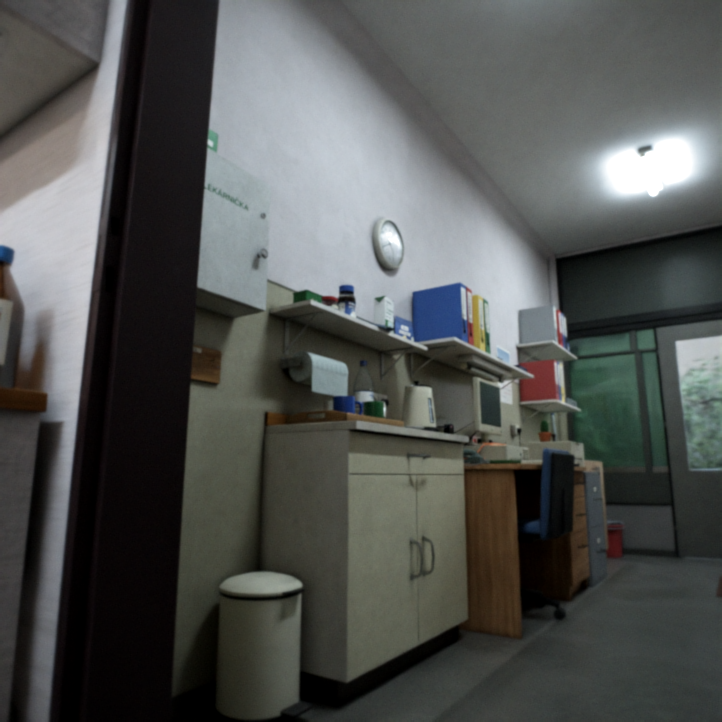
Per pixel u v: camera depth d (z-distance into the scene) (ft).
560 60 9.730
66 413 2.829
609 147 12.341
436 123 11.503
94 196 3.063
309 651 5.608
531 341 14.821
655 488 15.626
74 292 2.999
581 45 9.371
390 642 6.013
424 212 10.860
